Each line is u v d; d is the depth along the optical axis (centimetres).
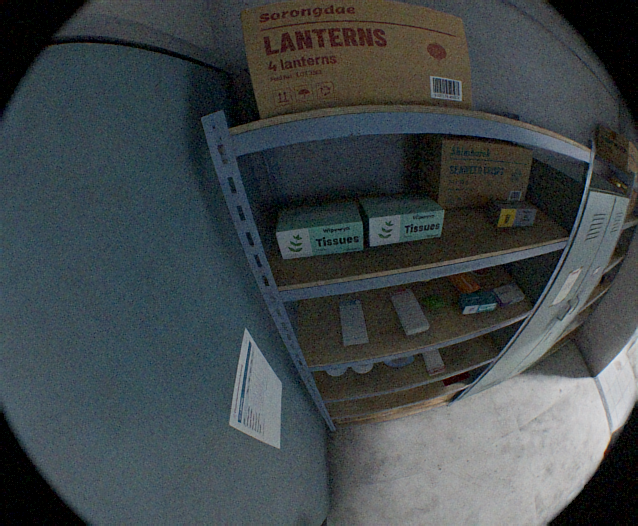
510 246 43.8
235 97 52.2
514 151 48.3
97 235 13.2
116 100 12.8
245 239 38.1
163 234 23.4
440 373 89.4
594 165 56.2
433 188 61.7
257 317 53.9
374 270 45.5
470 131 27.3
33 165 5.3
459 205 61.4
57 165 7.8
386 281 46.3
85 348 10.1
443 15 17.1
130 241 17.6
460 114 25.9
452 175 55.3
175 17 20.4
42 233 7.2
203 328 29.4
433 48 21.9
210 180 37.4
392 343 69.2
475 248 45.6
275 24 19.4
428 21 18.5
